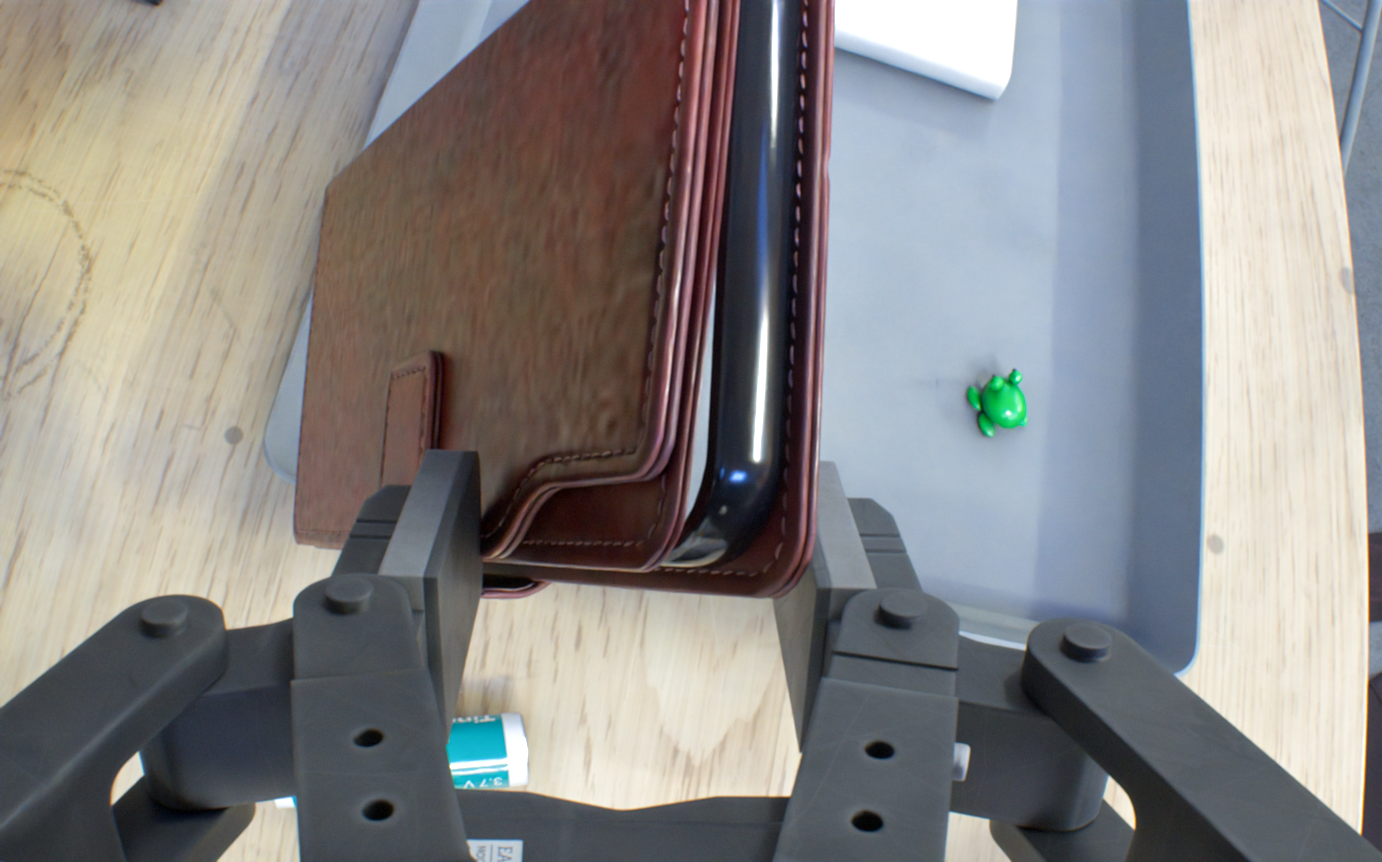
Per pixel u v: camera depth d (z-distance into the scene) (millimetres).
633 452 130
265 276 344
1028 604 352
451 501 146
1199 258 378
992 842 329
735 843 94
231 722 115
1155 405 374
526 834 93
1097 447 375
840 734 98
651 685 326
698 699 327
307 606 120
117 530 310
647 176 137
